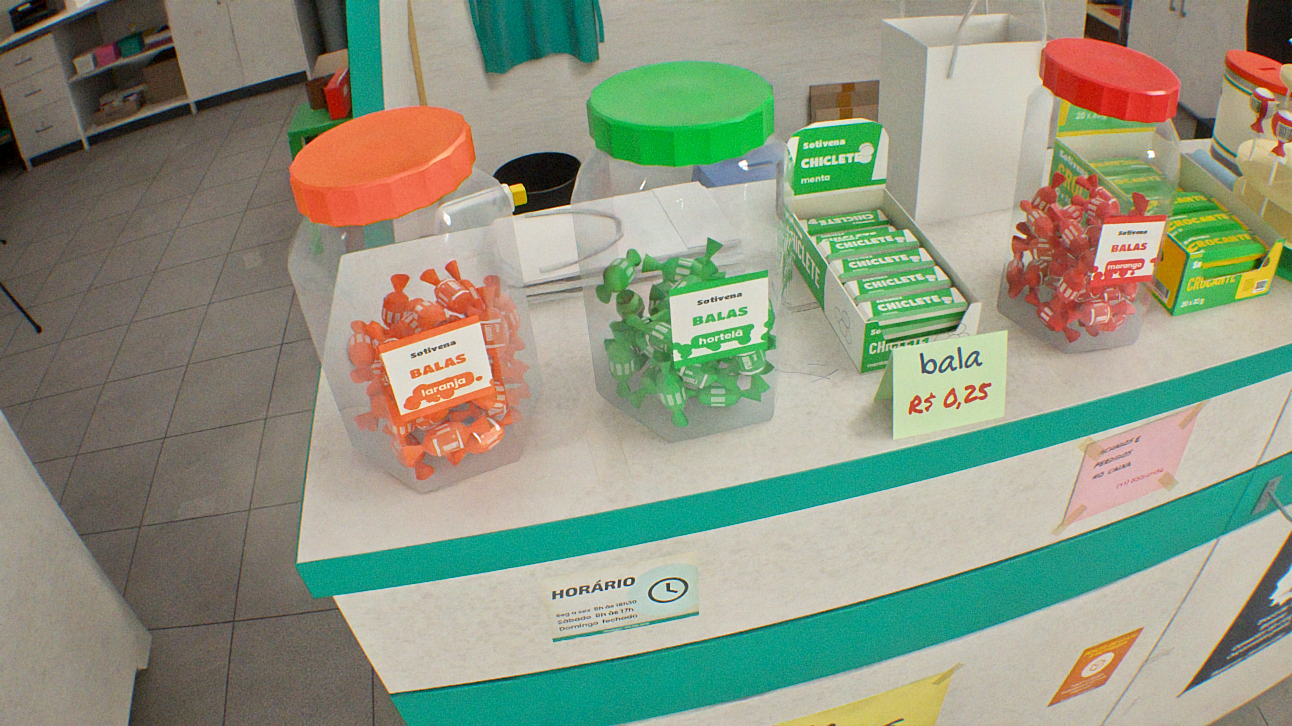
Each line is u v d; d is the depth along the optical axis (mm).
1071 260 525
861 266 560
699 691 640
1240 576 802
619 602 547
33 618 1160
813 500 492
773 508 489
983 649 709
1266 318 546
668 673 614
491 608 528
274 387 2319
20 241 3393
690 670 617
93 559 1469
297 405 2250
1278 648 1069
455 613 525
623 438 507
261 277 2798
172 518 1938
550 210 676
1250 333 534
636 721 658
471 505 473
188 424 2219
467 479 489
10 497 1175
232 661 1609
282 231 3044
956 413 488
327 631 1673
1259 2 2204
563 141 2664
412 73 2420
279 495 1988
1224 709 1179
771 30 2558
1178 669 929
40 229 3456
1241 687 1128
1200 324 546
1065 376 517
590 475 485
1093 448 558
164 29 4381
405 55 1000
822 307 585
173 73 4288
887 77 646
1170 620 814
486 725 617
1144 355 525
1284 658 1129
